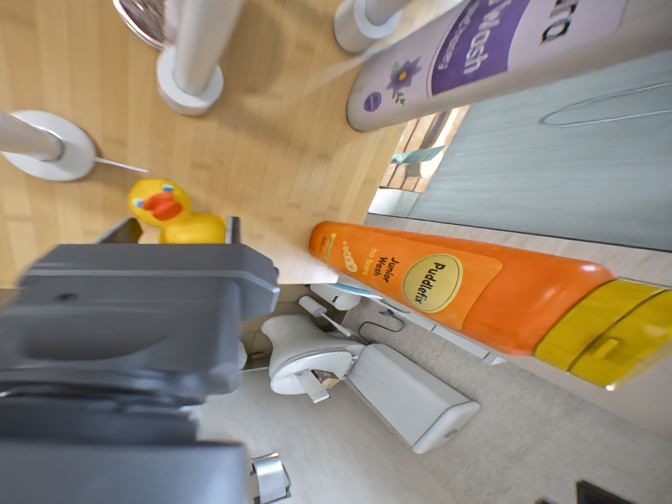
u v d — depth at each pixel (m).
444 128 0.569
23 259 0.203
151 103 0.178
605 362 0.092
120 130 0.181
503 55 0.120
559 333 0.102
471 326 0.132
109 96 0.170
